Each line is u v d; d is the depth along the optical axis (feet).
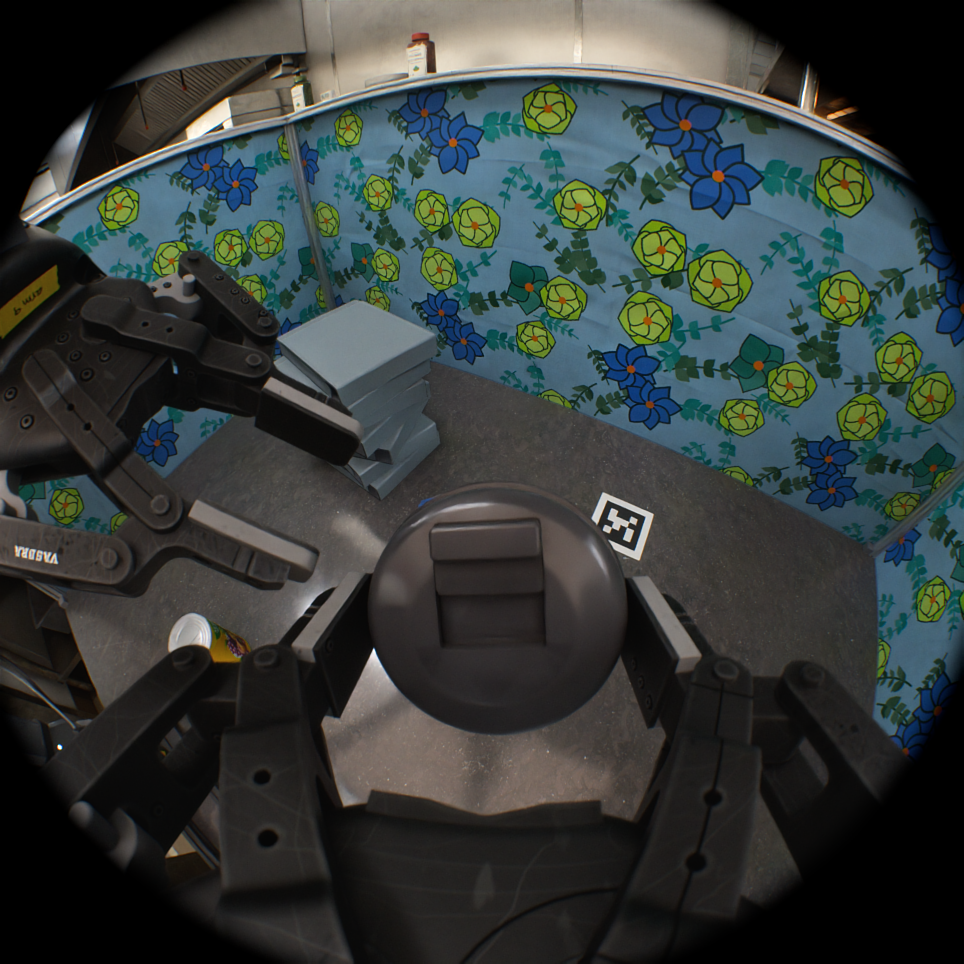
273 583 0.287
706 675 0.172
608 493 1.969
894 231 0.633
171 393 0.332
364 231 2.179
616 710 1.272
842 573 1.499
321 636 0.229
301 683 0.187
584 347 2.016
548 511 0.266
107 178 0.935
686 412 1.912
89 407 0.205
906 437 1.070
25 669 2.236
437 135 1.454
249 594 1.636
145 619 1.496
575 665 0.246
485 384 2.597
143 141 5.499
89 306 0.217
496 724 0.255
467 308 2.262
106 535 0.198
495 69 1.025
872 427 1.199
